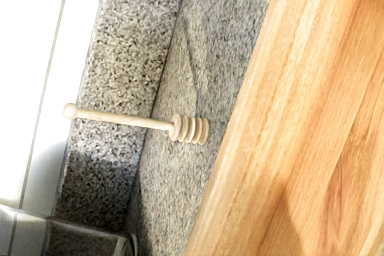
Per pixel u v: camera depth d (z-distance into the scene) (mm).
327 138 369
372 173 328
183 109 605
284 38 360
